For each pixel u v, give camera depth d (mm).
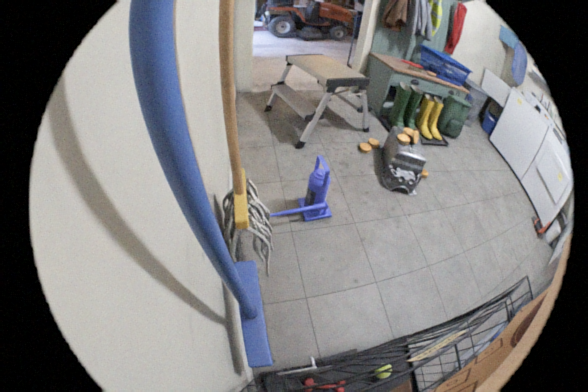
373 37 1561
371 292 868
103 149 113
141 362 105
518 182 1595
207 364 264
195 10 289
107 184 121
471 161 1596
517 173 1606
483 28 1209
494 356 124
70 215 72
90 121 89
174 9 185
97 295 86
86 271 81
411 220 1120
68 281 58
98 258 99
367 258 966
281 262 922
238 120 1533
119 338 92
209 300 392
